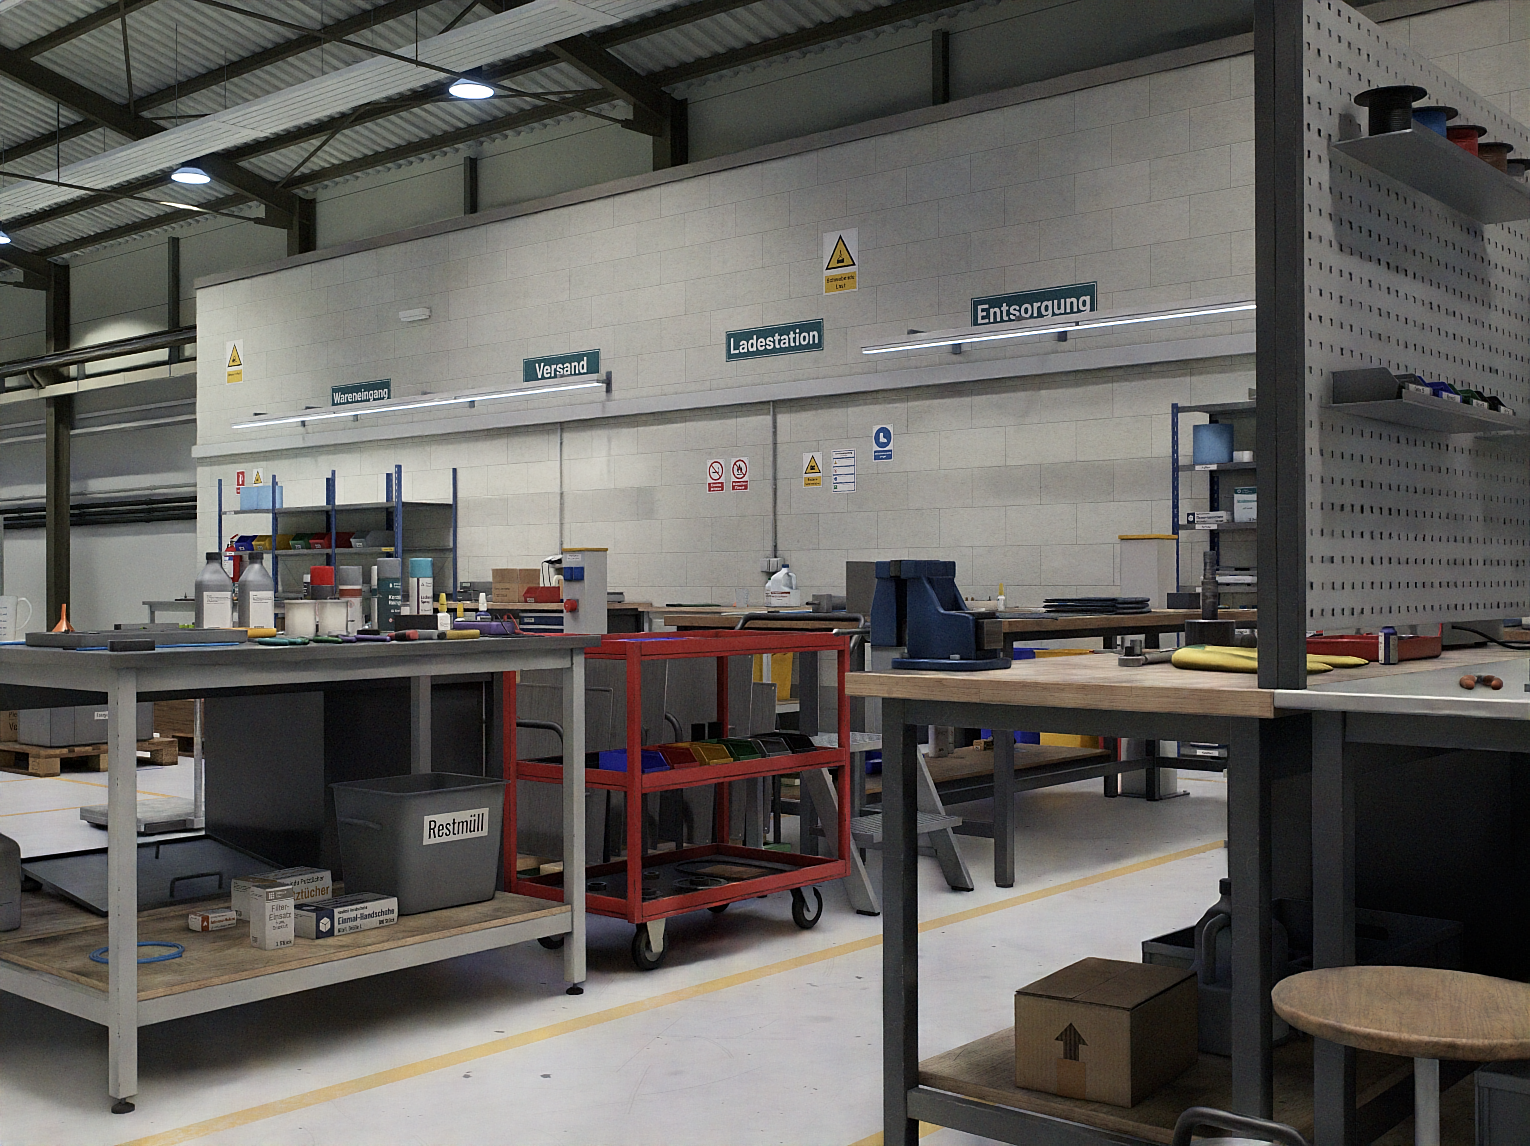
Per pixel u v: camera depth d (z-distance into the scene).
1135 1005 2.575
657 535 12.264
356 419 14.718
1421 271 2.651
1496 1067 2.238
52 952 3.591
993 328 9.729
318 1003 4.037
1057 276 10.032
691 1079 3.407
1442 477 2.721
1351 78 2.430
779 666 11.114
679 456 12.116
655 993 4.121
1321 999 1.848
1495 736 2.121
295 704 4.595
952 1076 2.728
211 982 3.355
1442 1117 2.510
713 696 5.649
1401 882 3.494
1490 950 3.376
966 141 10.466
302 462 15.283
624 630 12.193
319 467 15.105
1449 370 2.750
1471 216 2.821
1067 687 2.481
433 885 4.018
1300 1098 2.605
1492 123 2.931
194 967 3.445
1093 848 6.322
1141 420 9.662
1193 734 2.395
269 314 15.642
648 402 12.242
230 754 4.813
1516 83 8.299
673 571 12.156
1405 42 8.661
